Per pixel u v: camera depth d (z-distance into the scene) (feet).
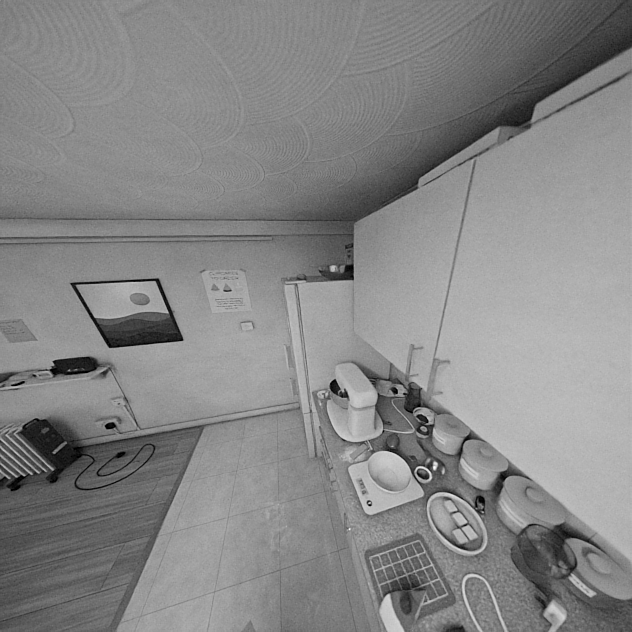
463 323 1.444
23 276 4.065
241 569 3.345
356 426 2.878
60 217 3.543
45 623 2.899
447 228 1.450
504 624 1.435
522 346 1.105
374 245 2.511
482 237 1.222
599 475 0.891
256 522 3.952
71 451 5.147
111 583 3.248
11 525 4.052
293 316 3.449
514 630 1.418
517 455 1.221
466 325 1.423
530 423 1.126
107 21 0.797
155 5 0.755
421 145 1.743
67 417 5.427
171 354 5.362
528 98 1.268
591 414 0.886
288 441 5.740
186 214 3.660
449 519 2.020
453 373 1.605
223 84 1.091
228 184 2.408
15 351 4.554
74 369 4.679
